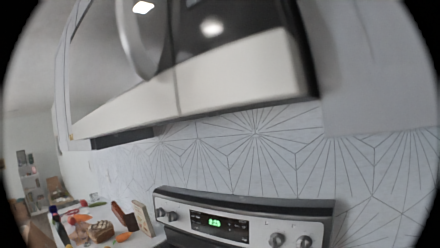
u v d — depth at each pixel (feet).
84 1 2.183
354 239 1.502
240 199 2.098
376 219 1.357
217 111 0.815
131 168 3.679
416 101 0.427
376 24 0.479
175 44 0.714
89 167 5.719
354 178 1.491
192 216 2.312
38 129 11.340
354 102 0.585
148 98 0.851
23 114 9.960
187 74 0.695
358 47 0.535
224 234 2.032
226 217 2.024
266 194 2.056
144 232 3.135
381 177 1.324
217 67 0.618
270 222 1.730
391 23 0.437
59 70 3.538
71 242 2.580
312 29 0.622
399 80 0.461
